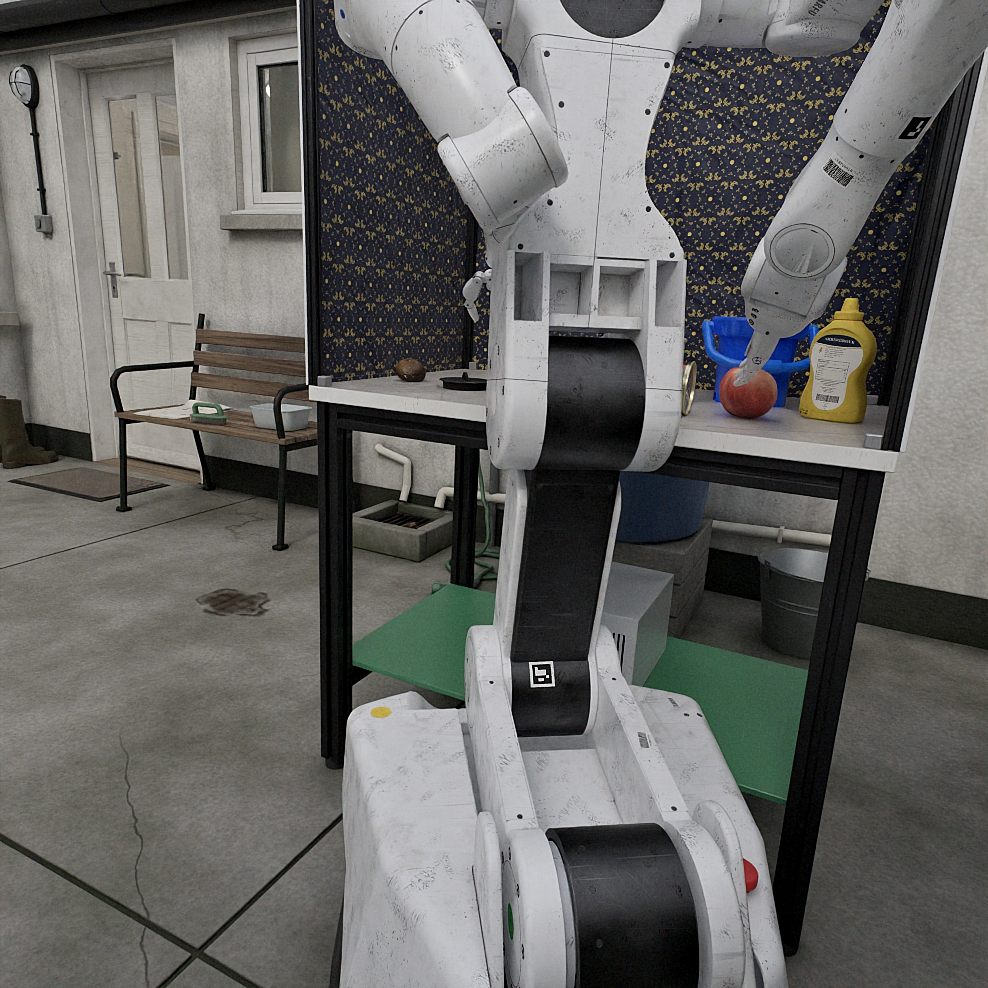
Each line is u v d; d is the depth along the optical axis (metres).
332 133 1.282
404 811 0.851
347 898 0.905
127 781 1.460
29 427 4.283
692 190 1.513
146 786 1.447
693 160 1.501
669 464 1.058
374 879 0.799
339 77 1.277
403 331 1.571
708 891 0.659
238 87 3.168
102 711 1.695
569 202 0.763
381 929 0.770
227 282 3.372
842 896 1.259
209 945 1.113
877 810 1.483
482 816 0.716
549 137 0.610
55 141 3.701
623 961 0.630
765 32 0.815
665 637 1.588
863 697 1.923
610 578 1.521
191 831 1.332
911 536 2.281
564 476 0.842
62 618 2.157
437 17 0.619
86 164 3.801
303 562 2.696
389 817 0.841
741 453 0.998
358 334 1.433
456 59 0.615
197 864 1.258
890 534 2.307
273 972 1.067
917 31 0.595
